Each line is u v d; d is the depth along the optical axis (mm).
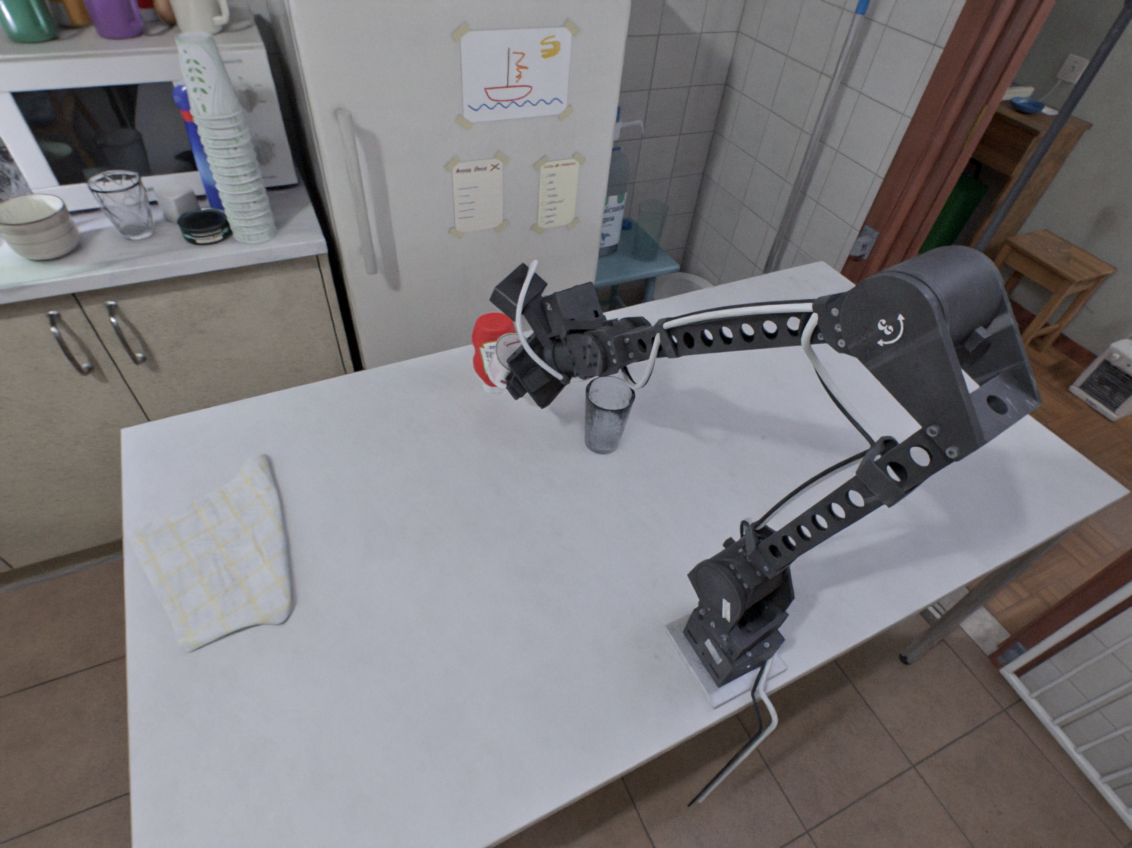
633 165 2088
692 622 797
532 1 1045
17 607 1562
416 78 1053
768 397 1187
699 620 760
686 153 2144
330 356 1432
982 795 1431
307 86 1000
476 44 1054
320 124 1042
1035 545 997
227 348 1309
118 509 1481
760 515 991
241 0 1320
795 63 1743
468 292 1409
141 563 851
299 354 1393
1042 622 1506
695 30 1848
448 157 1172
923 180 1531
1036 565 1891
